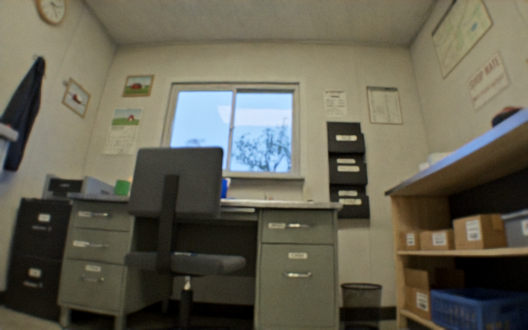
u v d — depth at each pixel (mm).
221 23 2386
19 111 1392
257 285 1264
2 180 1438
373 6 2121
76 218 1387
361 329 1599
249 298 1888
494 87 1402
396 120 2273
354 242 1984
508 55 1271
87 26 2158
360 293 1871
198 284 1927
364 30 2391
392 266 1919
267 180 2147
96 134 2334
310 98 2368
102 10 2191
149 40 2593
